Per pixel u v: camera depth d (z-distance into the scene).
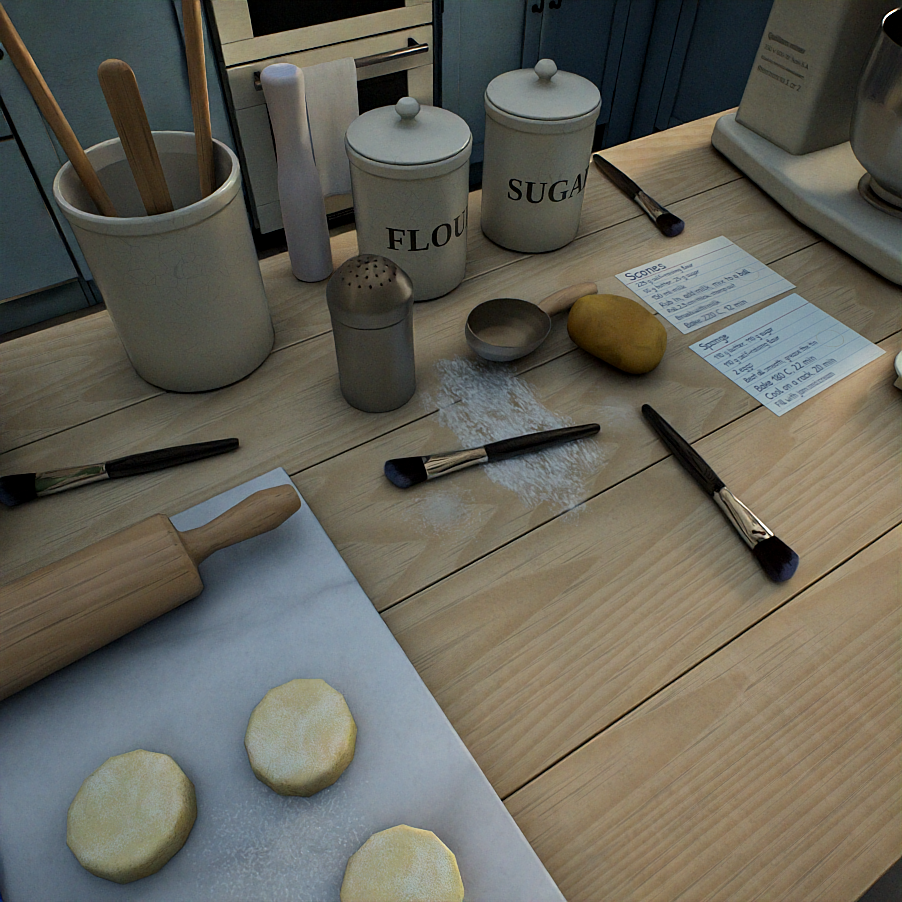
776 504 0.551
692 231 0.796
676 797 0.413
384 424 0.600
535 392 0.627
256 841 0.376
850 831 0.402
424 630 0.478
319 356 0.653
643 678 0.459
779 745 0.433
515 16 2.120
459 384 0.632
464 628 0.480
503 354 0.610
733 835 0.400
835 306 0.712
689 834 0.400
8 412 0.602
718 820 0.405
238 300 0.579
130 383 0.627
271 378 0.634
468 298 0.712
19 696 0.424
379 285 0.524
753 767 0.424
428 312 0.697
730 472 0.571
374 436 0.591
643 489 0.559
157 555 0.425
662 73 2.451
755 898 0.381
